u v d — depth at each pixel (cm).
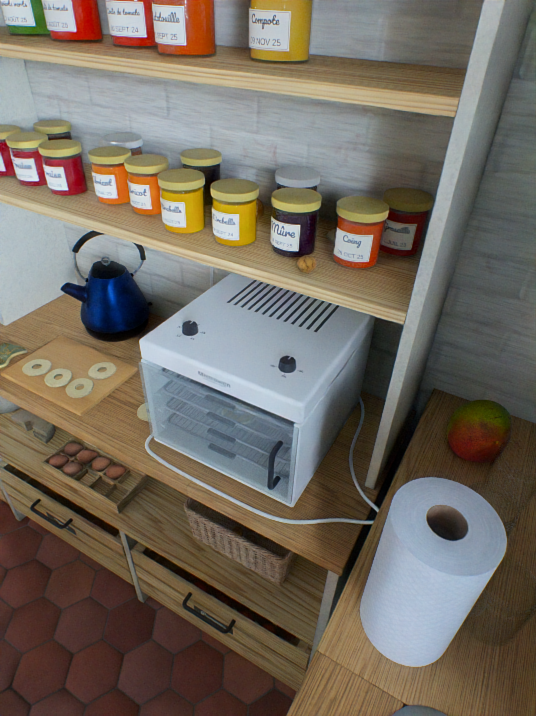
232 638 133.5
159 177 85.0
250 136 96.9
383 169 87.4
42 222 133.9
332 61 75.4
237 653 145.6
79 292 122.4
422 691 60.5
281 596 117.3
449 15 71.1
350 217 75.2
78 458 144.3
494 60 52.7
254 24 68.6
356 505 91.4
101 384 114.5
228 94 94.5
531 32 67.6
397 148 84.4
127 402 111.7
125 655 144.2
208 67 65.9
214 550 126.2
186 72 67.4
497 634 66.2
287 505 90.9
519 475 88.1
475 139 59.6
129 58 70.9
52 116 120.6
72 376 116.5
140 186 92.0
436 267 66.9
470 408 85.1
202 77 66.6
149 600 157.2
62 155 97.4
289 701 136.2
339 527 87.6
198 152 98.2
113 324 124.1
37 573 163.1
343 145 88.7
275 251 83.8
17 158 102.7
